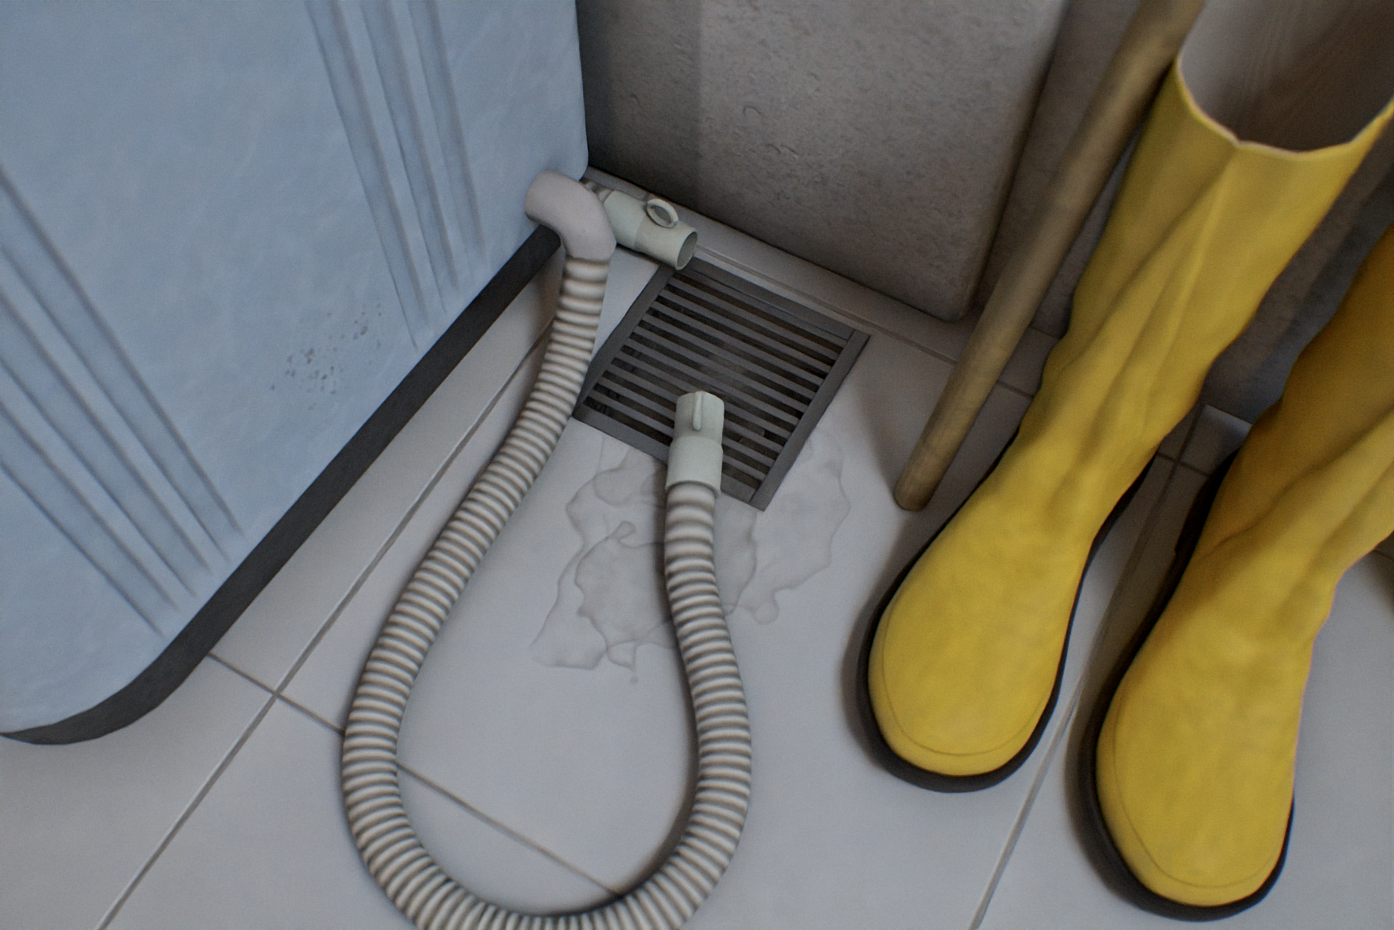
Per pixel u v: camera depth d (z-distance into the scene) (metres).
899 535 0.810
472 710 0.755
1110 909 0.704
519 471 0.799
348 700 0.757
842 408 0.853
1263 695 0.689
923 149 0.760
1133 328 0.602
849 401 0.856
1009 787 0.735
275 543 0.757
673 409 0.923
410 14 0.604
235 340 0.610
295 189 0.593
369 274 0.681
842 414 0.851
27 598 0.575
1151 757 0.694
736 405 0.931
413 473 0.829
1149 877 0.675
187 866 0.712
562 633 0.778
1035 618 0.718
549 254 0.885
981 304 0.892
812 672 0.767
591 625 0.780
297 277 0.628
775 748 0.745
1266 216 0.521
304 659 0.769
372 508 0.817
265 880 0.708
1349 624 0.783
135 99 0.485
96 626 0.627
